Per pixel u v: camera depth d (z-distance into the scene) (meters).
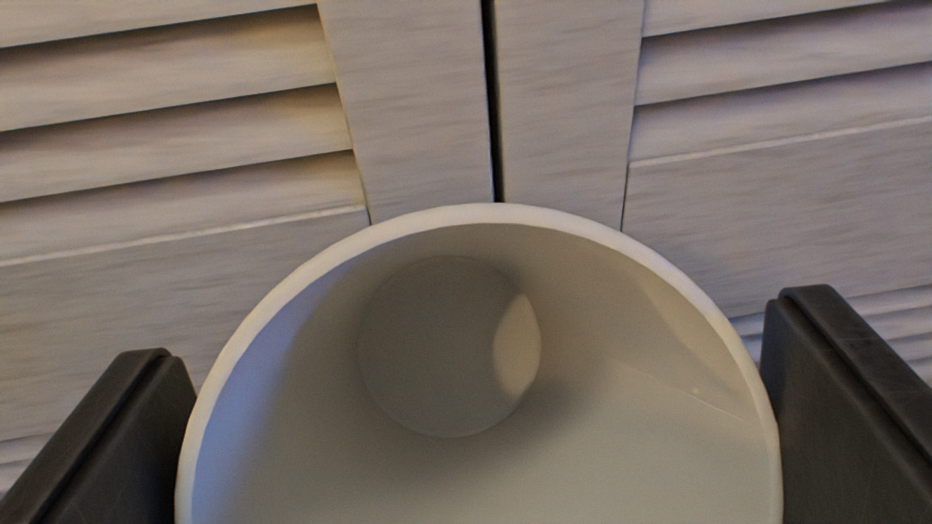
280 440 0.117
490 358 0.190
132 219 0.250
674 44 0.241
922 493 0.057
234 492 0.096
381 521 0.140
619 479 0.130
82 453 0.072
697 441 0.106
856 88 0.264
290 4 0.201
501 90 0.229
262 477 0.107
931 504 0.056
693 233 0.293
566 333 0.164
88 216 0.249
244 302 0.282
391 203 0.256
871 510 0.066
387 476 0.158
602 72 0.230
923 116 0.269
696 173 0.269
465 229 0.090
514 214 0.083
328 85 0.235
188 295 0.275
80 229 0.249
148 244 0.253
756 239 0.302
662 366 0.113
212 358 0.304
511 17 0.211
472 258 0.184
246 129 0.234
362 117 0.228
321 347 0.139
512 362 0.190
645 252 0.085
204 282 0.271
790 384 0.083
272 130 0.234
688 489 0.108
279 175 0.253
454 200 0.260
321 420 0.143
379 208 0.257
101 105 0.215
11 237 0.248
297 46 0.216
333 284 0.099
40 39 0.197
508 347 0.190
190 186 0.251
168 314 0.281
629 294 0.104
